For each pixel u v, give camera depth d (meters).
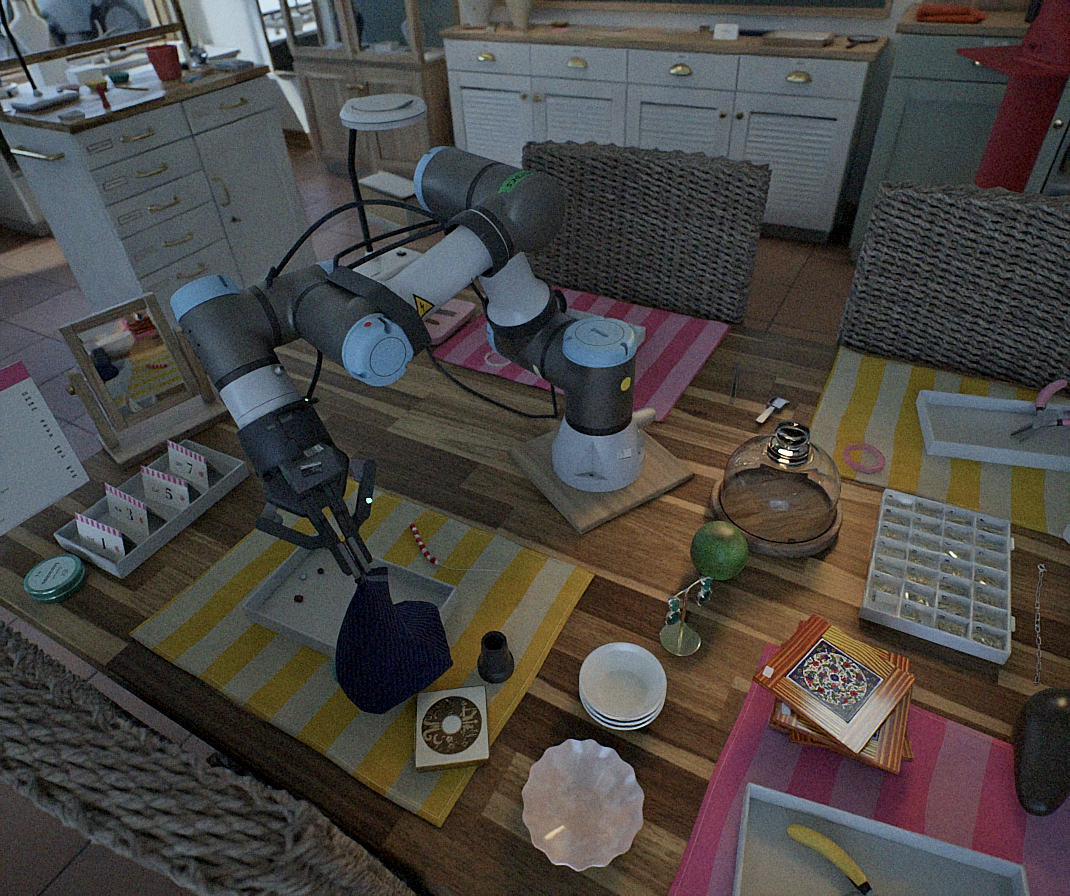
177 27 2.600
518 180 0.673
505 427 1.064
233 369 0.632
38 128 2.122
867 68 2.712
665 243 1.309
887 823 0.606
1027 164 2.076
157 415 1.107
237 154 2.559
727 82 2.971
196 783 0.417
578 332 0.851
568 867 0.593
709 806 0.623
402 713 0.708
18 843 1.348
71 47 2.315
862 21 2.879
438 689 0.726
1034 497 0.896
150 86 2.362
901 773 0.638
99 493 0.993
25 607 0.840
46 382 2.629
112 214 2.219
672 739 0.674
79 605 0.838
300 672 0.751
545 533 0.891
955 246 1.076
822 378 1.122
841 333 1.212
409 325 0.616
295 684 0.739
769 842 0.595
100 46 2.390
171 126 2.307
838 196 3.032
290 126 4.754
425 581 0.817
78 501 0.982
